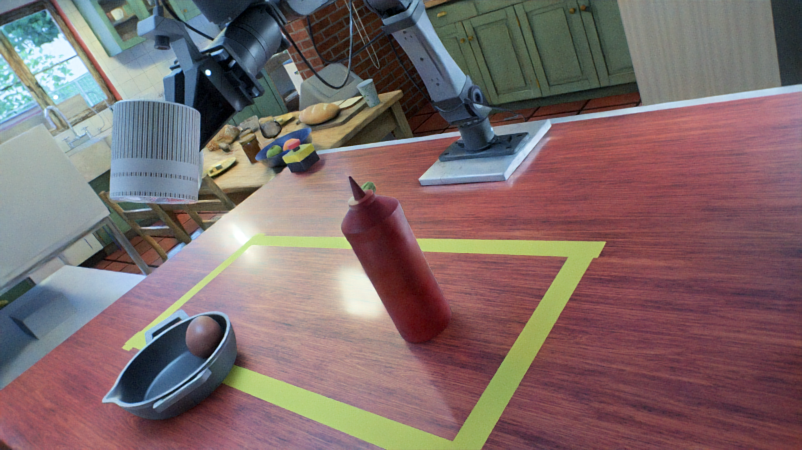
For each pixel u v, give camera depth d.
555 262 0.779
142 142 0.545
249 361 0.889
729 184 0.765
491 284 0.797
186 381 0.808
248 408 0.788
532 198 0.953
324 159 1.637
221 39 0.665
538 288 0.747
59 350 1.250
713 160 0.828
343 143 2.370
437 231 0.993
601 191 0.882
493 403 0.614
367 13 4.494
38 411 1.044
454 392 0.652
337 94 3.409
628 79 3.320
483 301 0.772
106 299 3.488
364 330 0.831
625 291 0.675
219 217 3.189
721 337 0.565
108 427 0.897
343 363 0.785
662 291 0.651
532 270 0.785
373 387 0.717
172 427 0.825
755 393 0.501
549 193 0.943
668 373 0.555
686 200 0.775
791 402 0.481
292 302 0.993
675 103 1.035
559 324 0.674
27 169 3.055
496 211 0.966
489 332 0.714
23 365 3.142
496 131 1.225
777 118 0.851
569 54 3.440
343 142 2.369
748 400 0.498
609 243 0.765
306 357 0.834
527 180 1.014
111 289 3.607
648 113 1.039
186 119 0.569
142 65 5.857
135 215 2.757
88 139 5.487
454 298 0.805
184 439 0.789
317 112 2.563
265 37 0.691
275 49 0.717
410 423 0.640
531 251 0.824
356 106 2.616
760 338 0.546
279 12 0.720
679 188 0.805
